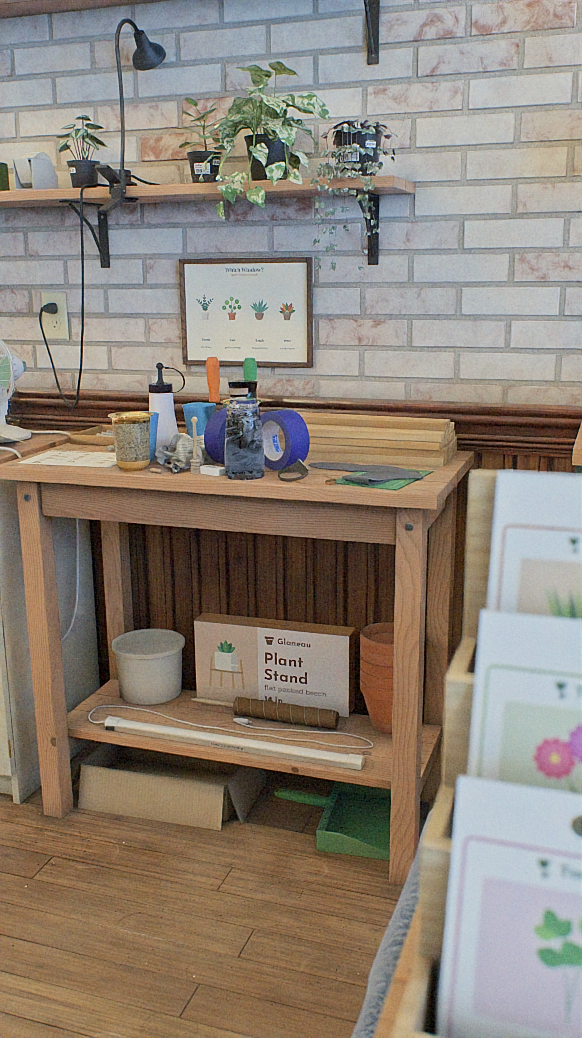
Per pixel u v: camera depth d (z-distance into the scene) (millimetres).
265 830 2138
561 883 318
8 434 2251
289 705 2200
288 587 2346
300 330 2185
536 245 1984
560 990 316
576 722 345
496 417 2066
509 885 324
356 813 2192
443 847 333
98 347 2371
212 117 2140
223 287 2221
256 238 2174
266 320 2206
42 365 2435
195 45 2114
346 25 2001
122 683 2314
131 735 2153
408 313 2104
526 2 1882
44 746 2157
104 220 2279
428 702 2184
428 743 2106
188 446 1943
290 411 1898
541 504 372
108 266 2304
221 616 2312
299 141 2090
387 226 2073
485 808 328
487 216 2004
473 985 324
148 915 1861
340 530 1811
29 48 2242
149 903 1896
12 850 2074
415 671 1817
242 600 2397
